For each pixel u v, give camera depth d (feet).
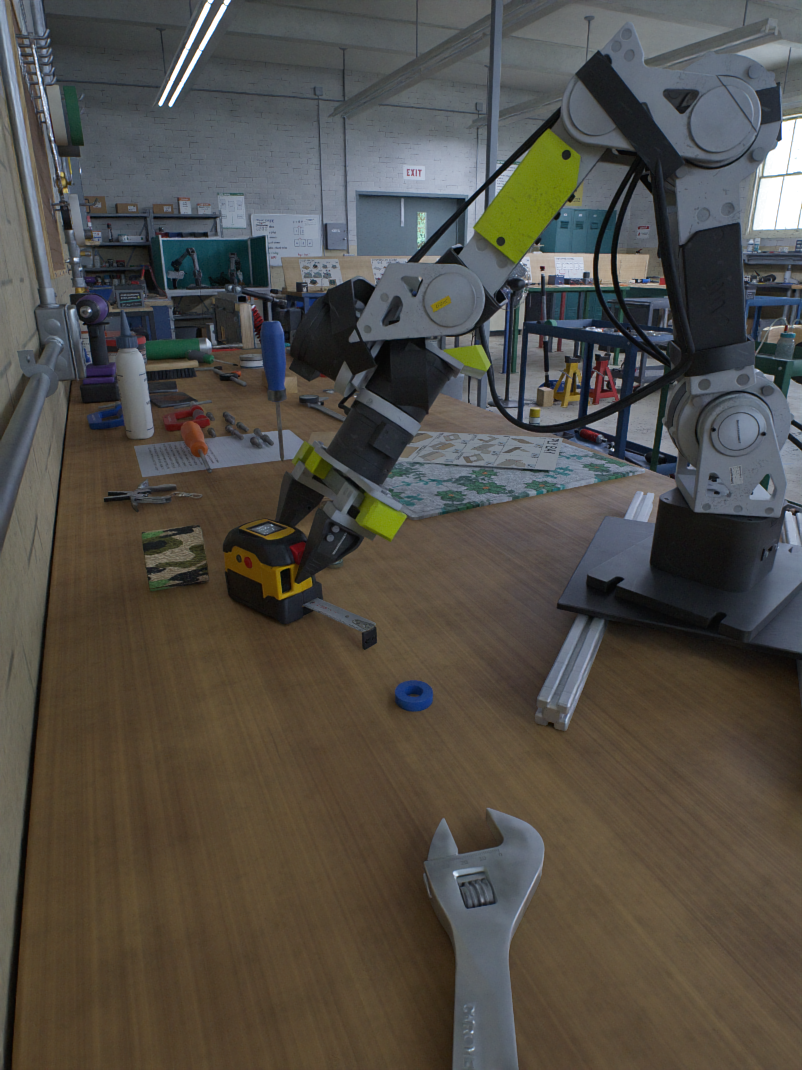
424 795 1.172
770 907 0.954
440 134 32.610
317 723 1.357
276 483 2.822
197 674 1.520
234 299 8.563
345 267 22.371
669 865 1.027
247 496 2.669
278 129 29.647
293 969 0.878
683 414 1.564
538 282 25.267
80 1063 0.766
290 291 21.186
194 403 4.158
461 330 1.557
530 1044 0.788
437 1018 0.818
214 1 15.816
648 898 0.973
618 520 2.166
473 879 0.971
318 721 1.363
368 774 1.221
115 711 1.393
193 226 29.653
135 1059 0.772
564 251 36.023
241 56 27.652
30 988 0.849
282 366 2.867
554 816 1.124
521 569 2.027
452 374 1.743
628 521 2.157
